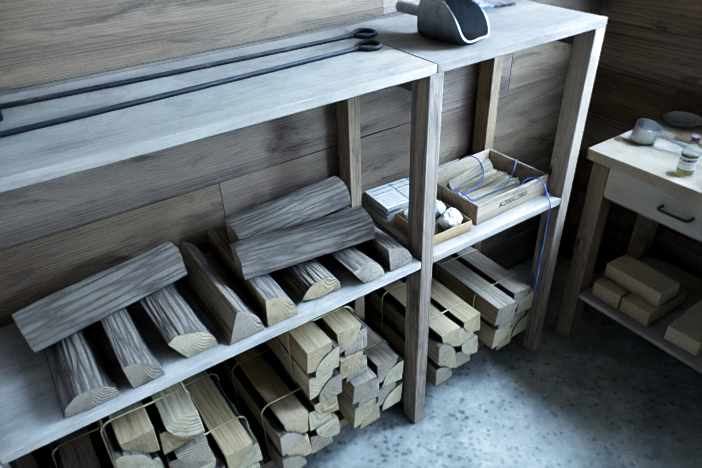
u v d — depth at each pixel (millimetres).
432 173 1569
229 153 1707
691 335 2031
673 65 2205
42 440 1253
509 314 2169
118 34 1396
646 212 1953
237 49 1556
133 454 1432
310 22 1664
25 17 1278
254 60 1472
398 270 1689
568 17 1706
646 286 2161
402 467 1990
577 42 1748
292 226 1617
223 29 1532
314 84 1311
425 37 1592
